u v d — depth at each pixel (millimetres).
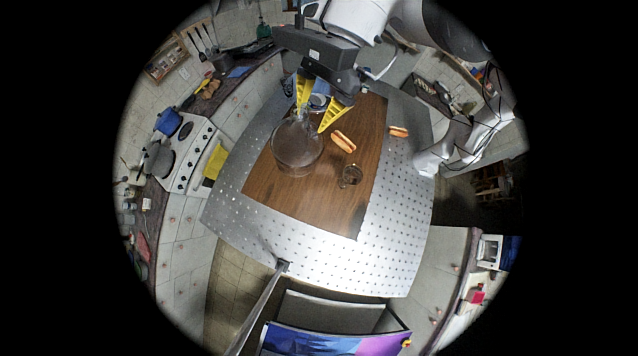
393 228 540
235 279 1045
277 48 900
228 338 678
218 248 1128
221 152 802
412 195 595
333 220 533
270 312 963
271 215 517
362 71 135
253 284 1061
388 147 661
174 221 516
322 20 86
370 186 588
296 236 502
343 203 557
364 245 511
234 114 882
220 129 801
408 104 810
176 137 541
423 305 619
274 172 569
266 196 537
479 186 1620
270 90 1199
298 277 451
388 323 798
